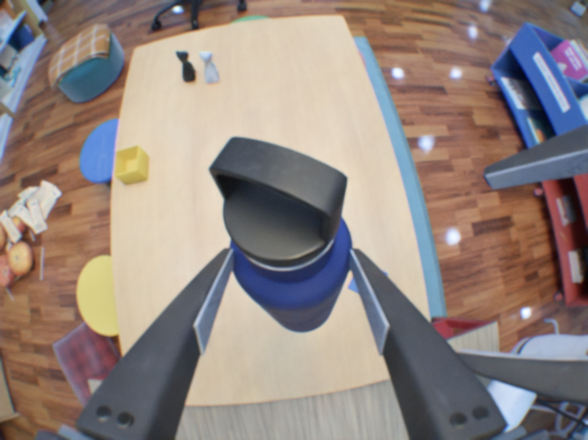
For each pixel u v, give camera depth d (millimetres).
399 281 639
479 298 1127
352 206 677
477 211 1223
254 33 806
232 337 601
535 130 1195
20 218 1030
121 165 656
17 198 1171
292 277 139
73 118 1294
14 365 936
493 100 1399
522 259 1174
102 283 814
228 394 569
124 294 611
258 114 728
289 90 750
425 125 1319
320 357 596
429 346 77
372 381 584
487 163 1288
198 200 670
